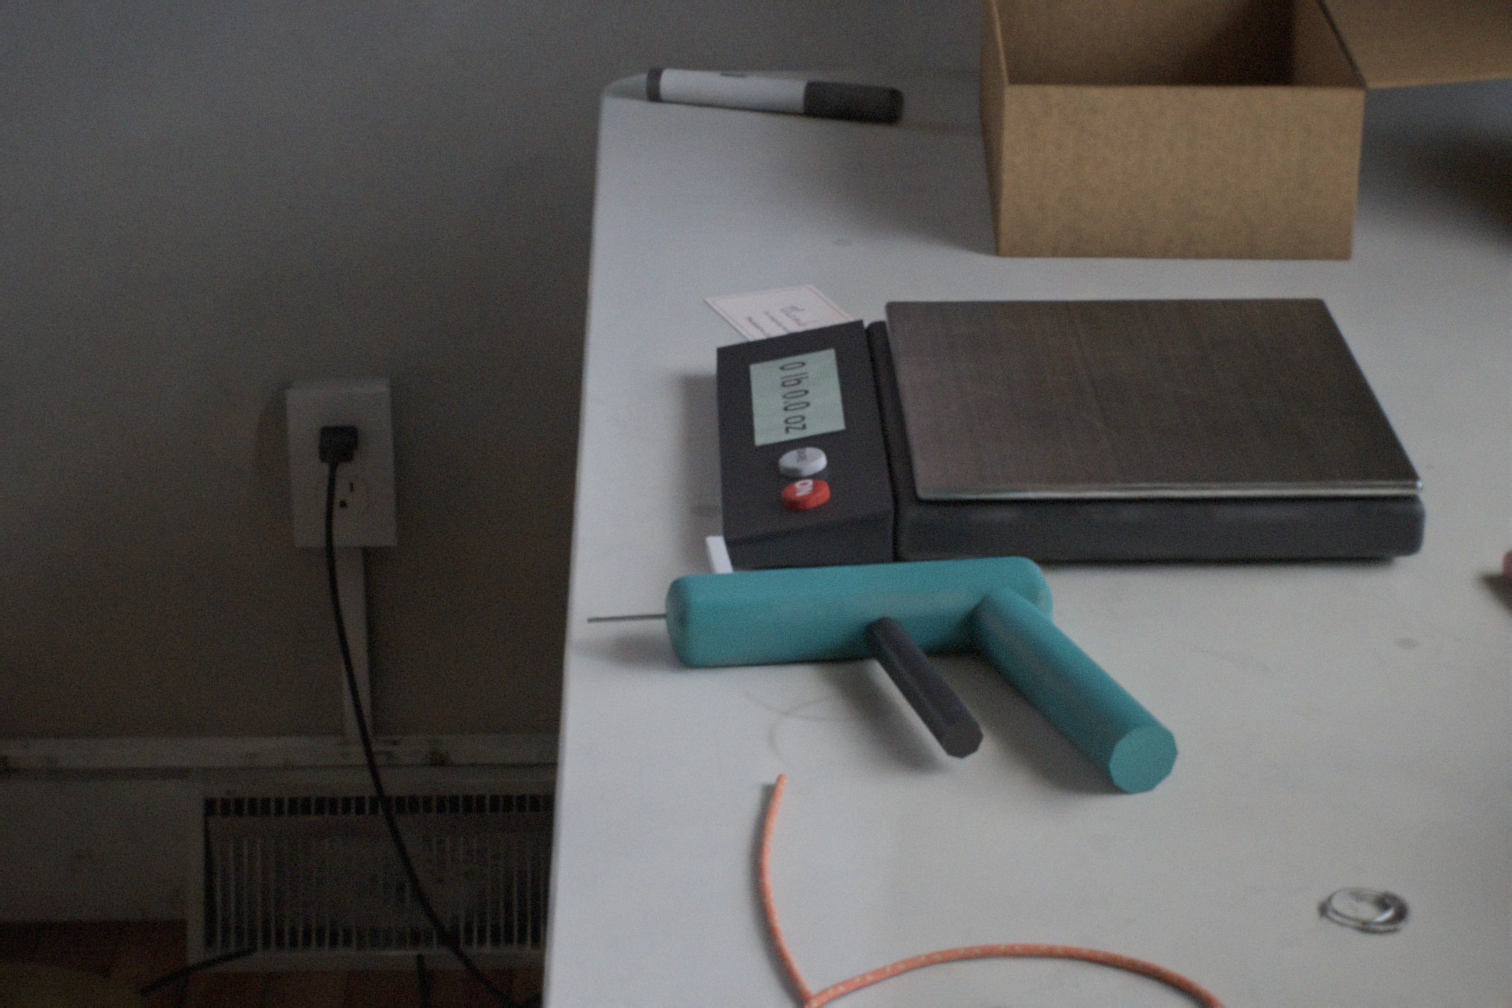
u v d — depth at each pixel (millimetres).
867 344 1316
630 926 951
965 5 2168
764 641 1099
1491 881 975
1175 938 945
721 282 1462
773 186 1590
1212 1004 908
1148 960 934
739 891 969
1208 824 1007
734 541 1168
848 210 1556
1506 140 1660
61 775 2357
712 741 1057
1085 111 1466
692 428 1304
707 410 1321
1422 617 1143
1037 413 1226
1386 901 961
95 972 2337
